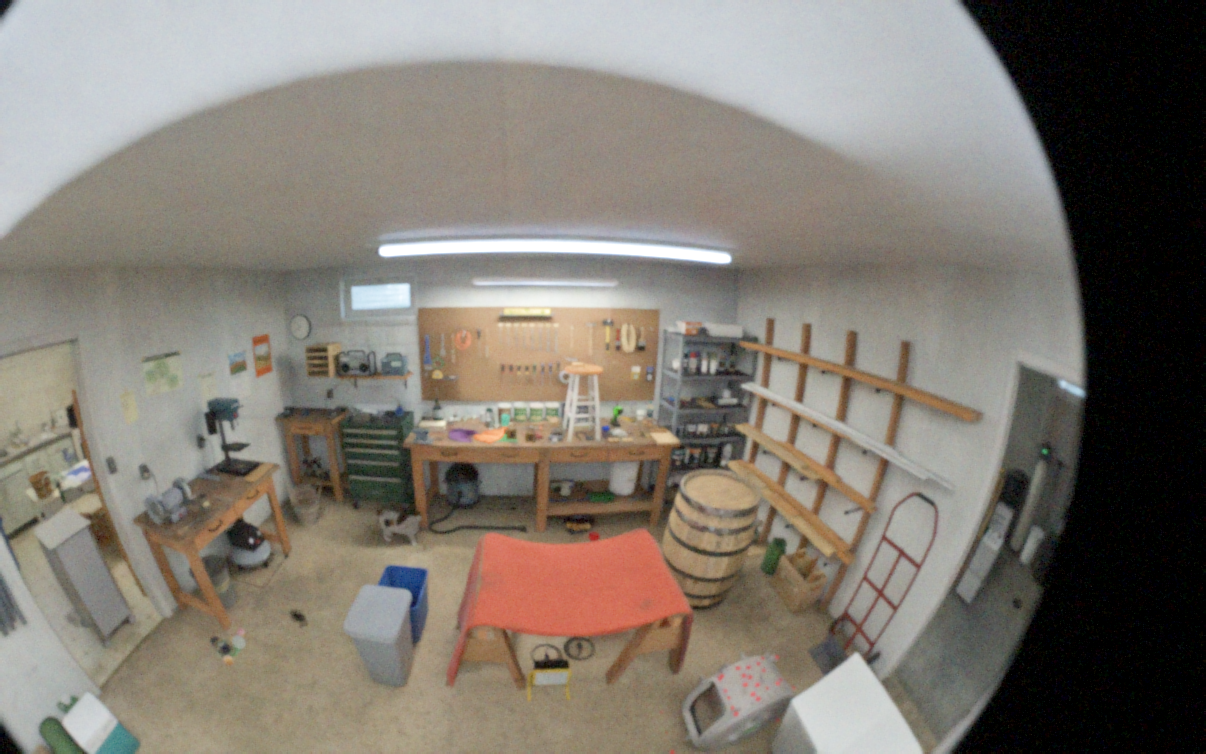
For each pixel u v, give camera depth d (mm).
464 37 391
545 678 1556
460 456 3169
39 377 2355
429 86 531
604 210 1488
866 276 1563
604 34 363
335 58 404
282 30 303
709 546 1951
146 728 708
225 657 1485
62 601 1160
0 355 655
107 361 1508
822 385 2117
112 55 175
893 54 128
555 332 3538
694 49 349
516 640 2020
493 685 1663
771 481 2565
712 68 383
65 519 1235
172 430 2111
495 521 3469
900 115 236
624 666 1548
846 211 824
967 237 437
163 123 415
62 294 1100
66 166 346
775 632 1612
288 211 1289
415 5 310
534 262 3484
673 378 3603
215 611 1708
